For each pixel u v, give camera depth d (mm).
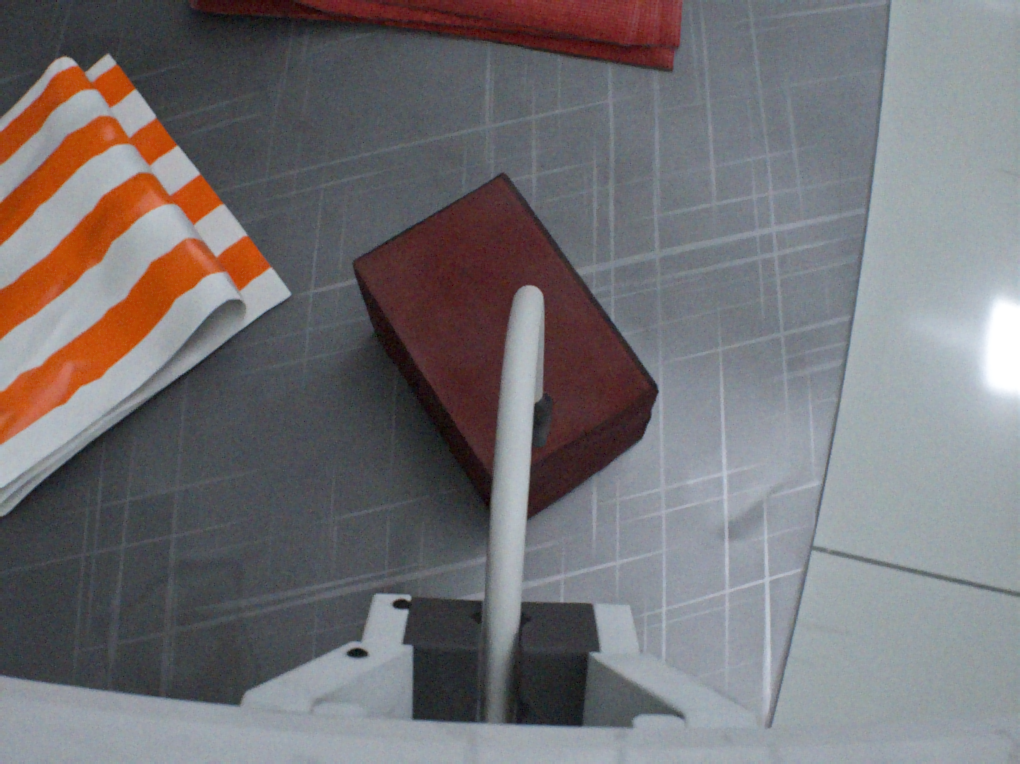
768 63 384
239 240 366
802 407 343
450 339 300
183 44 397
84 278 346
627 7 385
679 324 353
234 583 332
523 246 307
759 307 354
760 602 324
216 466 344
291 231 369
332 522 337
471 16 387
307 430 347
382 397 349
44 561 336
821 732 102
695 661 320
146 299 341
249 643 326
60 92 367
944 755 96
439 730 102
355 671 127
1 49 402
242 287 360
